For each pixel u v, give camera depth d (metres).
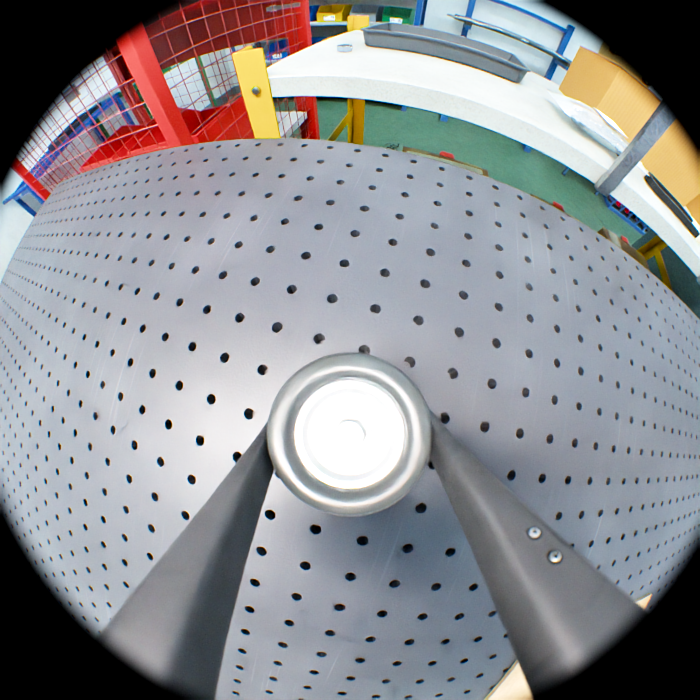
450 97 0.171
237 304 0.144
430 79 0.176
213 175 0.178
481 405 0.132
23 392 0.117
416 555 0.109
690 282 0.384
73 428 0.116
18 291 0.149
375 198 0.169
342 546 0.111
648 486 0.112
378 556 0.109
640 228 1.412
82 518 0.097
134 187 0.182
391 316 0.144
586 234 0.175
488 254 0.159
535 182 1.427
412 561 0.108
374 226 0.161
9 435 0.101
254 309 0.144
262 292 0.147
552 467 0.122
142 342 0.136
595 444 0.127
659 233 0.175
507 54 0.230
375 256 0.155
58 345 0.133
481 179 0.182
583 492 0.116
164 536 0.104
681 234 0.150
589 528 0.108
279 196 0.168
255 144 0.191
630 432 0.126
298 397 0.088
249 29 0.321
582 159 0.167
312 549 0.110
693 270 0.169
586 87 0.175
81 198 0.188
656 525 0.100
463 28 0.866
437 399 0.133
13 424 0.105
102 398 0.125
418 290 0.149
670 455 0.118
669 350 0.147
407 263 0.154
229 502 0.055
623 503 0.111
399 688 0.074
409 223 0.163
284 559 0.107
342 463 0.089
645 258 0.505
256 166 0.180
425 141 1.471
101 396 0.125
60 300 0.145
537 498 0.117
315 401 0.092
